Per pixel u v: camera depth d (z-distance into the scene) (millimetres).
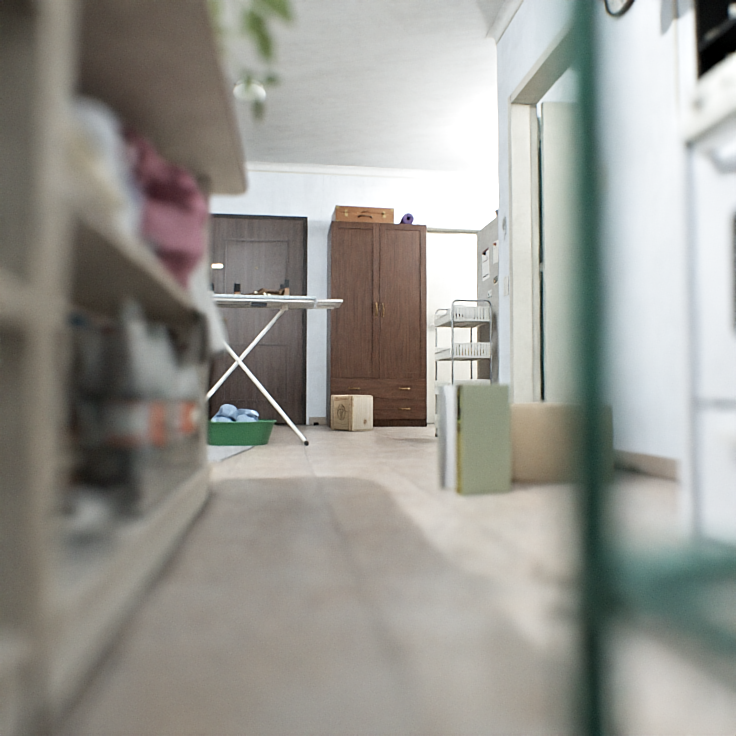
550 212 3647
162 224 1073
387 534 1290
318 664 662
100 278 1001
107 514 711
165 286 1074
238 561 1074
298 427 5634
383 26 3902
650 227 2284
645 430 2307
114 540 741
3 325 498
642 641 724
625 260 2452
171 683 615
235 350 6146
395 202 6411
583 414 329
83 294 1161
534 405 2055
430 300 6524
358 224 5795
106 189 656
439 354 4279
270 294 3623
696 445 1094
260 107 1159
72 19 948
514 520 1438
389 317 5801
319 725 538
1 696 452
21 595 491
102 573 668
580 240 333
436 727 535
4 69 507
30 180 505
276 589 919
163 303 1273
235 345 6143
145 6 917
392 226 5834
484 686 612
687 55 2072
